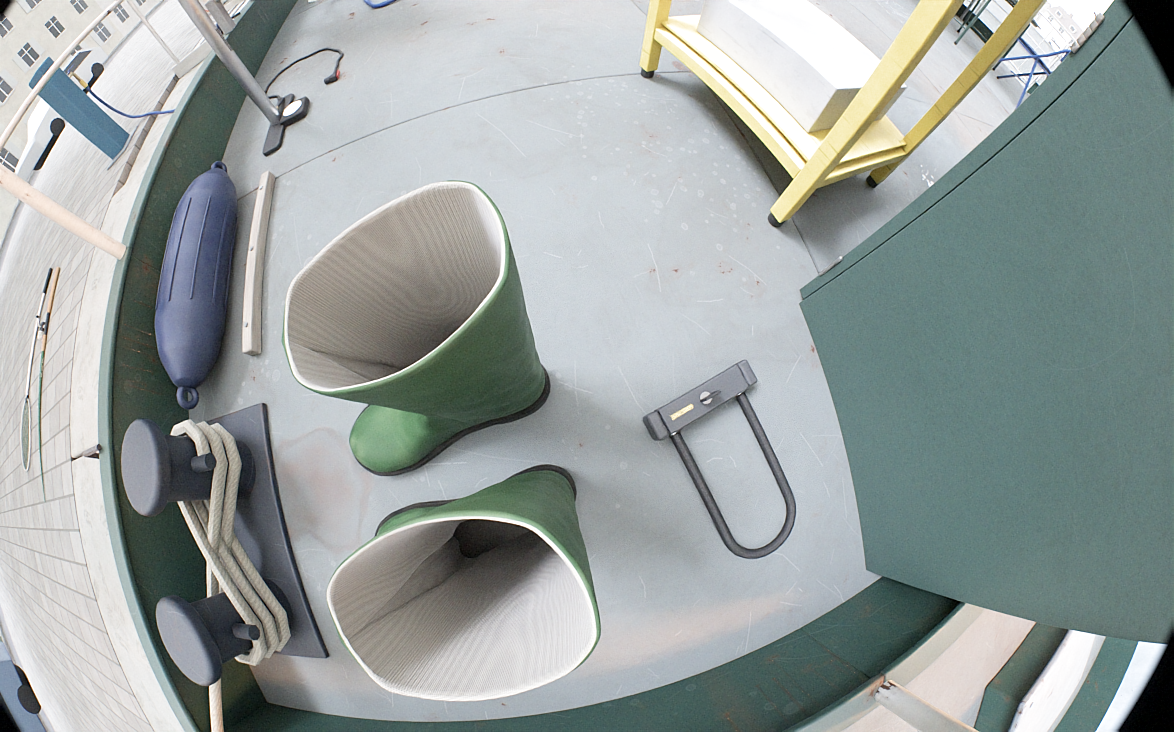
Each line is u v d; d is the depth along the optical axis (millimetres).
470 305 291
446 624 193
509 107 625
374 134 620
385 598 173
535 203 571
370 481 479
